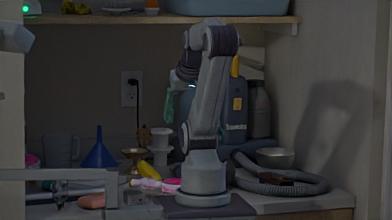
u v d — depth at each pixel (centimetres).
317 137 287.2
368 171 260.1
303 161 296.5
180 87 230.9
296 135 300.4
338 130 274.9
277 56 311.2
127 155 284.3
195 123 214.8
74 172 210.6
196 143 220.0
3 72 222.7
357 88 264.0
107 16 277.7
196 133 217.6
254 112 322.8
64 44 297.5
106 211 211.7
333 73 276.4
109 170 211.0
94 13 289.7
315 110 287.8
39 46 295.0
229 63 202.3
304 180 280.2
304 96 294.2
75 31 298.1
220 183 217.5
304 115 294.7
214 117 213.1
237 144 296.2
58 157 300.9
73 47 298.6
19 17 221.9
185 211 212.3
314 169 289.8
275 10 292.3
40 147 298.4
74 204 252.1
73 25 297.5
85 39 299.5
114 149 306.6
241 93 293.9
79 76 300.7
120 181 274.3
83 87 301.7
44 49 295.7
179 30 309.4
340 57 272.2
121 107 306.9
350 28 266.3
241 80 293.8
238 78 293.6
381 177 261.3
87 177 211.0
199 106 212.3
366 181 261.3
